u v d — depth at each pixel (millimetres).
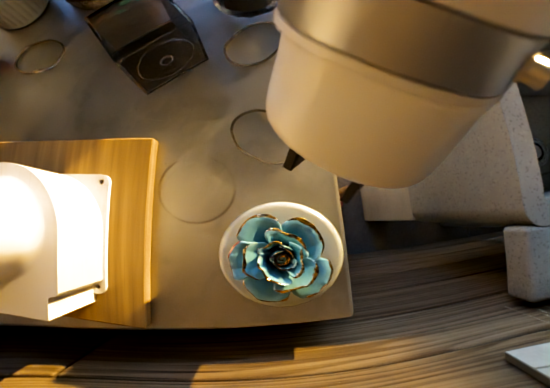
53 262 211
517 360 199
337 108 96
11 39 336
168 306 293
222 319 291
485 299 378
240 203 305
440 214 531
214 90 319
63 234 221
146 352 326
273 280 207
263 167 309
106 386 237
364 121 94
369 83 84
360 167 109
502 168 343
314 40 74
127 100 320
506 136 326
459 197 457
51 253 212
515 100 325
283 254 217
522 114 323
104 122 317
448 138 93
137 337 380
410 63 65
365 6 59
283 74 106
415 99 81
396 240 1146
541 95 657
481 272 535
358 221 1157
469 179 423
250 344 345
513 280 330
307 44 75
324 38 71
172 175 309
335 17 65
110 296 280
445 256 768
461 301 396
